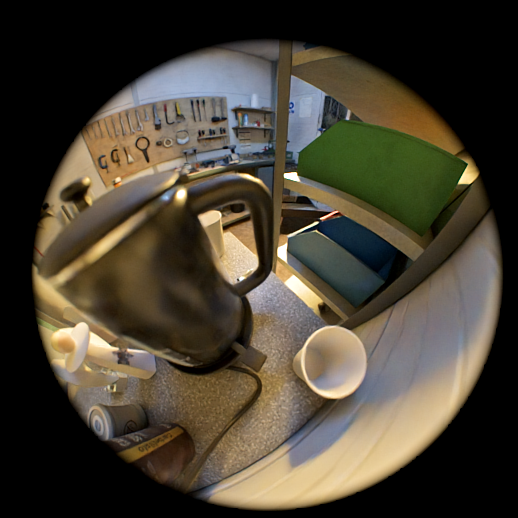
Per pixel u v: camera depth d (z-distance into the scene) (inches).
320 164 9.67
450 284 3.24
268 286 10.67
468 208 2.23
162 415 4.52
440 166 3.13
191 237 3.03
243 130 56.62
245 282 7.64
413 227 6.55
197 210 3.31
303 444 3.50
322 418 4.68
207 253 3.89
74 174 17.42
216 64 20.27
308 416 5.20
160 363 6.57
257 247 6.08
